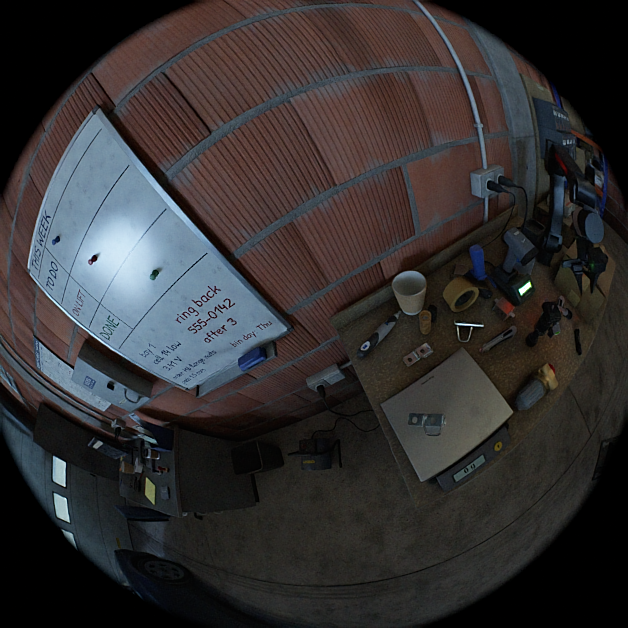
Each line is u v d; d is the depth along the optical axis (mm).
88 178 170
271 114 258
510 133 277
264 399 989
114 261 326
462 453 266
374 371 527
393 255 579
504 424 264
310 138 317
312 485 1041
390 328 559
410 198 455
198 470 868
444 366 399
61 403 551
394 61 173
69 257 245
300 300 603
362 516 778
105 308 386
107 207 242
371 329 612
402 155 367
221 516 1045
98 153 149
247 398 939
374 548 586
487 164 391
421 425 347
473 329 440
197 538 890
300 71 195
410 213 491
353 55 168
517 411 262
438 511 598
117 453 828
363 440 1111
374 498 833
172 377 663
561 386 200
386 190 431
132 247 329
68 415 694
